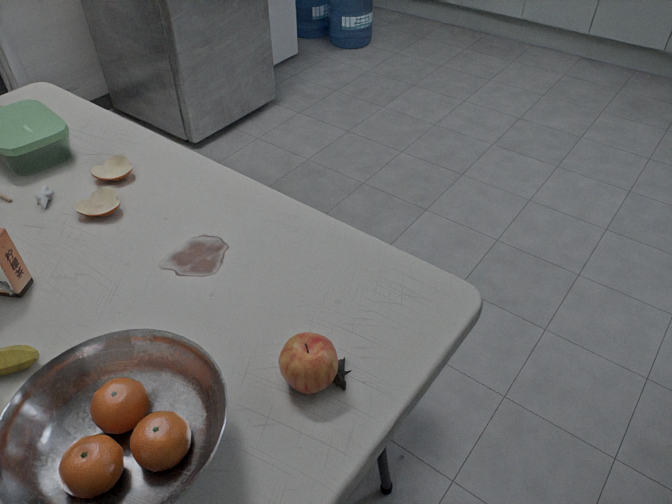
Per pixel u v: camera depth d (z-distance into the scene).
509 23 3.333
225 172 1.034
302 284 0.815
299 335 0.666
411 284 0.813
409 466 1.372
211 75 2.339
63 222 0.928
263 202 0.964
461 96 2.828
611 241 1.989
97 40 2.451
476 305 0.782
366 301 0.789
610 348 1.635
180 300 0.794
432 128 2.592
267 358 0.717
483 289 1.818
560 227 2.050
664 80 2.944
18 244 0.887
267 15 2.458
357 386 0.684
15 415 0.588
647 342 1.651
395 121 2.644
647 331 1.682
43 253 0.871
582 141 2.496
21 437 0.584
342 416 0.653
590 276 1.859
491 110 2.716
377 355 0.719
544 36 3.249
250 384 0.687
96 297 0.799
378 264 0.846
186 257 0.860
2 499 0.511
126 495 0.573
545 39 3.255
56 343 0.738
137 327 0.757
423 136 2.539
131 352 0.665
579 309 1.750
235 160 2.404
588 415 1.472
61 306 0.787
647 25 2.839
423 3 3.605
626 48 3.016
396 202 2.171
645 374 1.567
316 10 3.285
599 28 2.985
